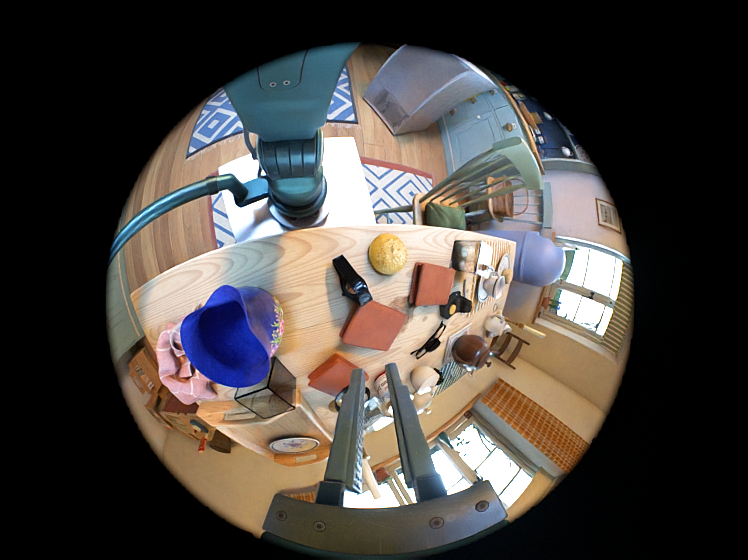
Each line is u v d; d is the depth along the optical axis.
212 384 0.174
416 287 0.285
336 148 0.242
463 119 0.511
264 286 0.180
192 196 0.075
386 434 0.749
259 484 0.313
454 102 0.309
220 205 0.484
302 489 0.371
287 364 0.237
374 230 0.220
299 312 0.217
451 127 0.656
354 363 0.303
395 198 0.912
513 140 0.106
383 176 0.814
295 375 0.252
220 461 0.331
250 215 0.232
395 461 0.593
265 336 0.108
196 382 0.126
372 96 0.417
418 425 0.056
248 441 0.243
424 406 0.453
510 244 0.470
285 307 0.204
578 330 0.517
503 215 0.791
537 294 0.850
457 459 0.567
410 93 0.303
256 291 0.130
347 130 0.585
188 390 0.106
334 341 0.262
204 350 0.089
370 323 0.243
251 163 0.181
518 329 1.083
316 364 0.264
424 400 0.457
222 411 0.169
